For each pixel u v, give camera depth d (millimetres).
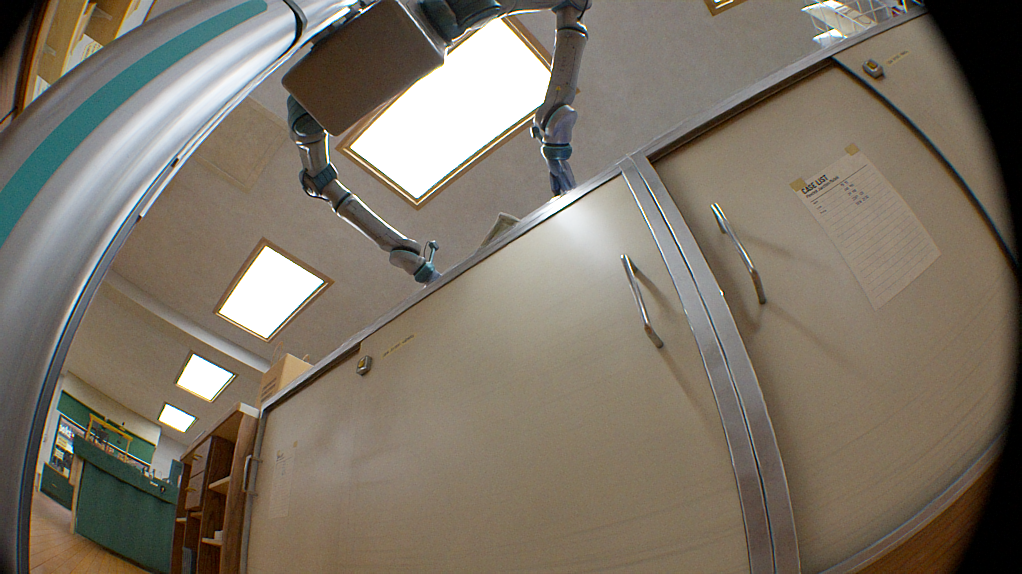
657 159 612
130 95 126
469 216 2828
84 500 1692
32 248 75
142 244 2751
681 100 2076
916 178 245
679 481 364
